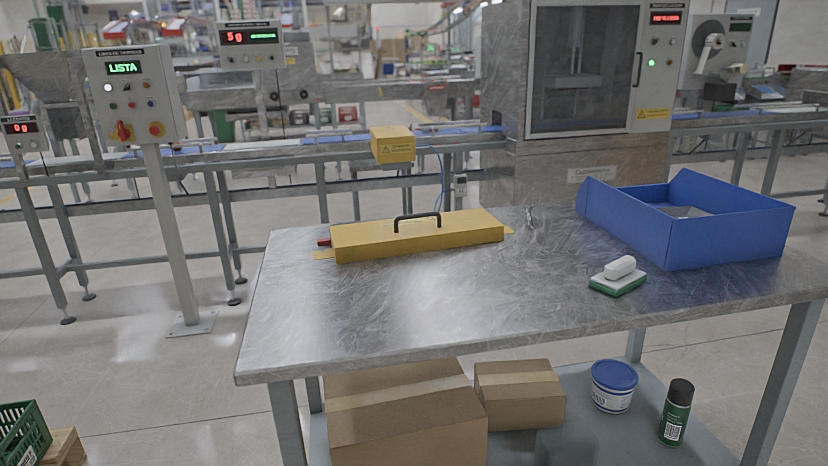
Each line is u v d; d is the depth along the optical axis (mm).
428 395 1197
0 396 1945
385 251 1111
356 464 1080
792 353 1027
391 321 859
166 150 2423
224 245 2480
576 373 1611
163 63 1919
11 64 2020
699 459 1258
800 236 3190
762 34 6746
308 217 3894
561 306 886
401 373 1280
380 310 896
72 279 2967
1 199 4748
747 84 5293
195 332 2350
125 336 2347
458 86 4769
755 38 6868
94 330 2406
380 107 10333
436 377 1260
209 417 1810
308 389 1444
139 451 1660
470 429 1124
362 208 4057
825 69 2939
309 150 2419
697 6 7904
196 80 4856
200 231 3683
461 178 2527
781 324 2238
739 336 2165
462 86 4776
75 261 2595
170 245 2235
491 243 1170
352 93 4606
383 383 1245
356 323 857
